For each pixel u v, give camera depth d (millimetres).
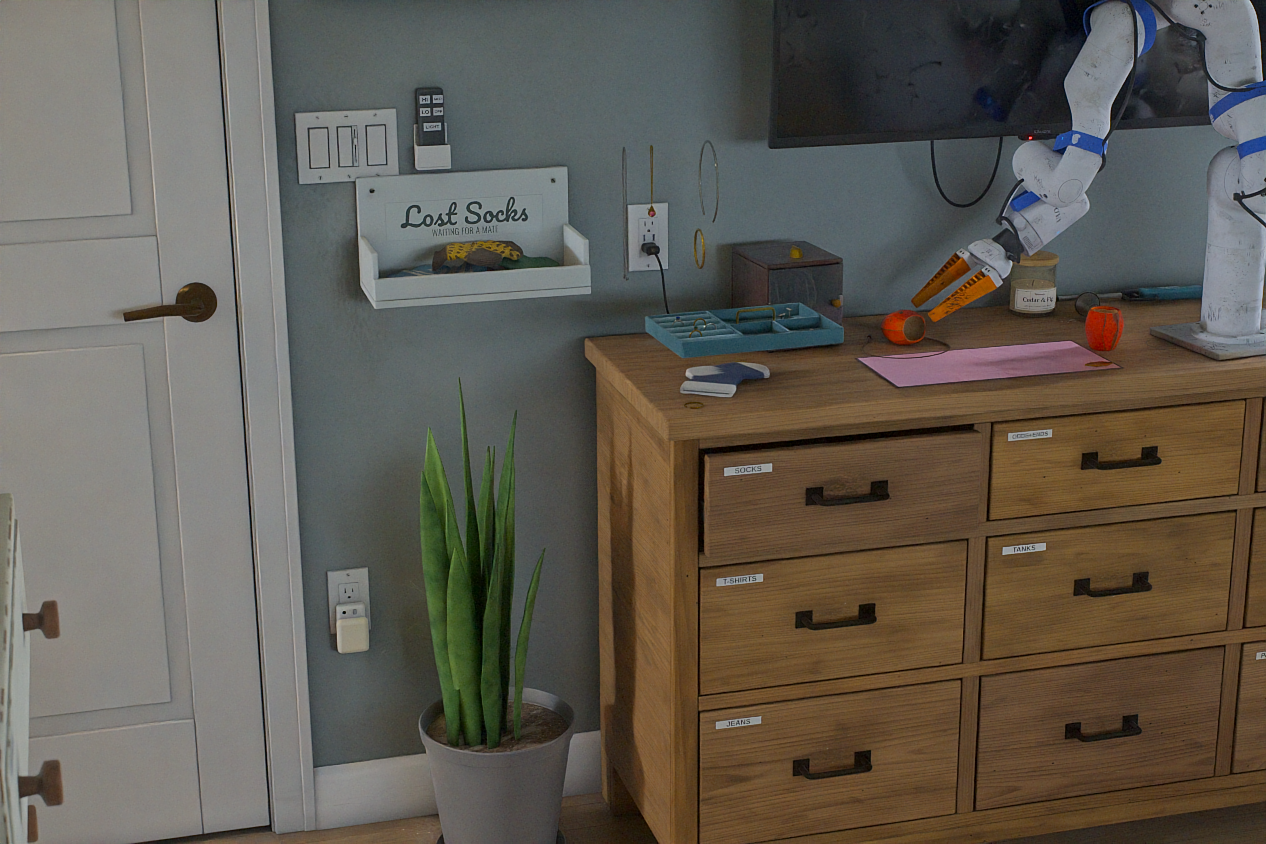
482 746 3375
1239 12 3167
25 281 3200
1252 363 3264
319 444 3402
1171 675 3399
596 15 3322
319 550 3455
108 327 3261
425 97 3260
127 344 3277
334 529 3452
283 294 3295
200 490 3372
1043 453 3211
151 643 3426
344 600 3485
